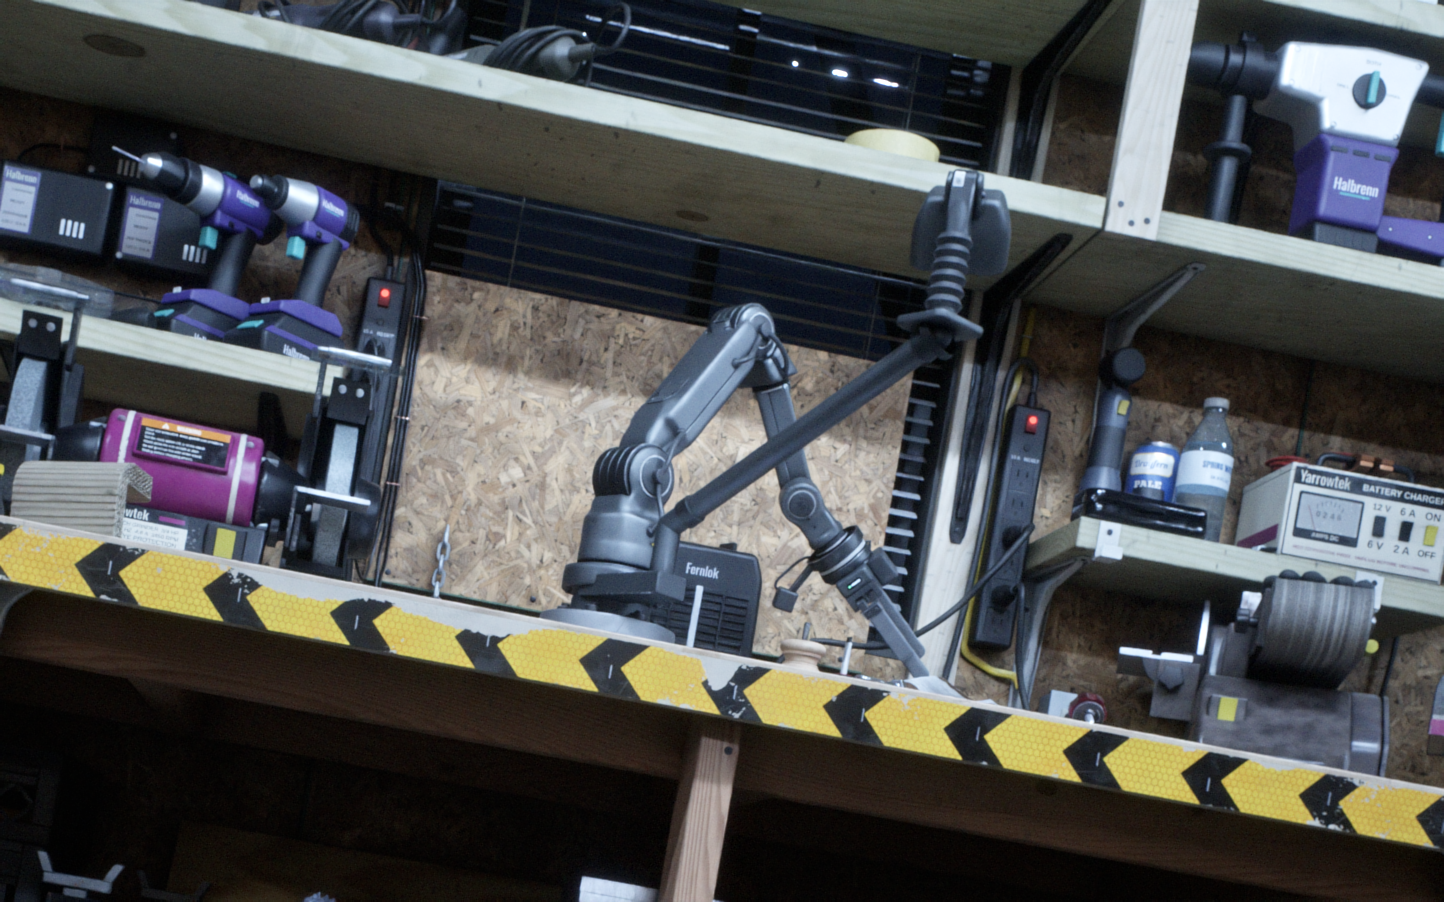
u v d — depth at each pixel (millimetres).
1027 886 2729
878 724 1929
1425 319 2594
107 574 1869
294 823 2685
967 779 2058
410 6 2702
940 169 2449
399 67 2395
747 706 1918
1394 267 2516
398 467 2687
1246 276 2552
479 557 2696
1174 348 2788
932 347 1925
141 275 2664
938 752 1934
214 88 2516
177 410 2638
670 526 2135
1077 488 2776
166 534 2273
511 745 2020
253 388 2454
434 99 2430
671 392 2264
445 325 2693
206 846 2655
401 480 2688
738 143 2429
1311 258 2507
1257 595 2588
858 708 1927
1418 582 2597
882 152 2443
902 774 2053
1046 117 2754
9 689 2617
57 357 2259
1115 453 2672
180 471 2267
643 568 2218
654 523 2220
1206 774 1956
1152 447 2720
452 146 2564
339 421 2330
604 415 2711
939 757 1940
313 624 1884
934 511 2754
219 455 2274
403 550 2687
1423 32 2520
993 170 2766
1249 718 2335
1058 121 2775
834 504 2736
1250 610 2589
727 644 2576
